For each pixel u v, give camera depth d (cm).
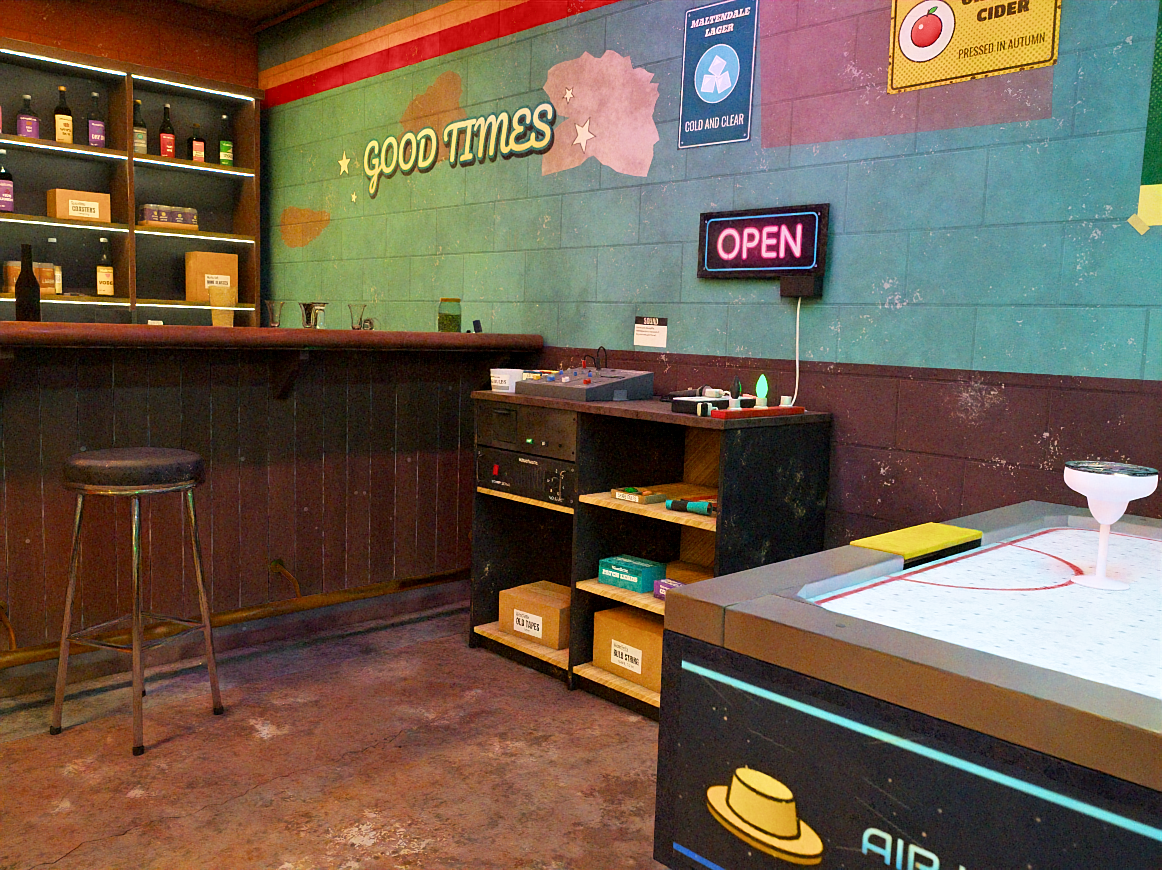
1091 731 85.8
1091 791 86.1
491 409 322.5
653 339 335.3
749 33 299.8
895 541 153.3
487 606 339.5
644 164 334.3
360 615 361.3
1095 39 229.0
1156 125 220.6
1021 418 245.9
